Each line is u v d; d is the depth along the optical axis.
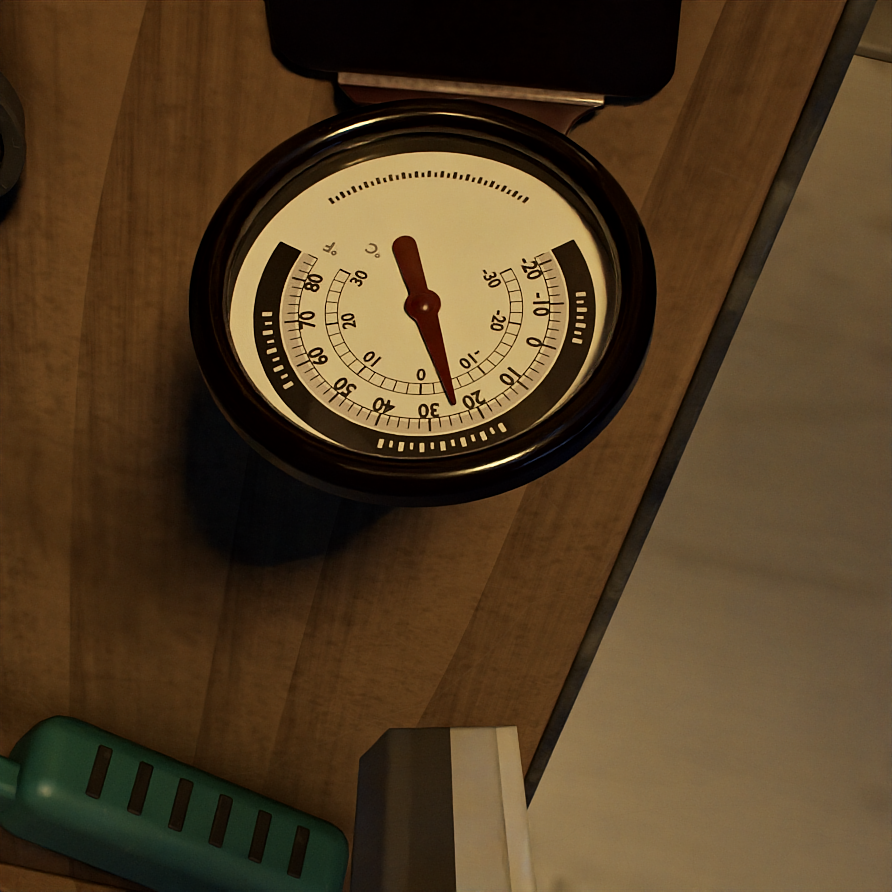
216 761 0.466
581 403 0.227
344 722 0.438
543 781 0.921
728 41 0.257
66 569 0.401
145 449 0.360
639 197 0.285
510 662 0.403
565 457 0.229
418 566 0.378
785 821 0.926
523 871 0.103
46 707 0.457
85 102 0.287
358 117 0.249
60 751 0.446
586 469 0.343
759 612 0.997
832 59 0.260
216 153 0.291
